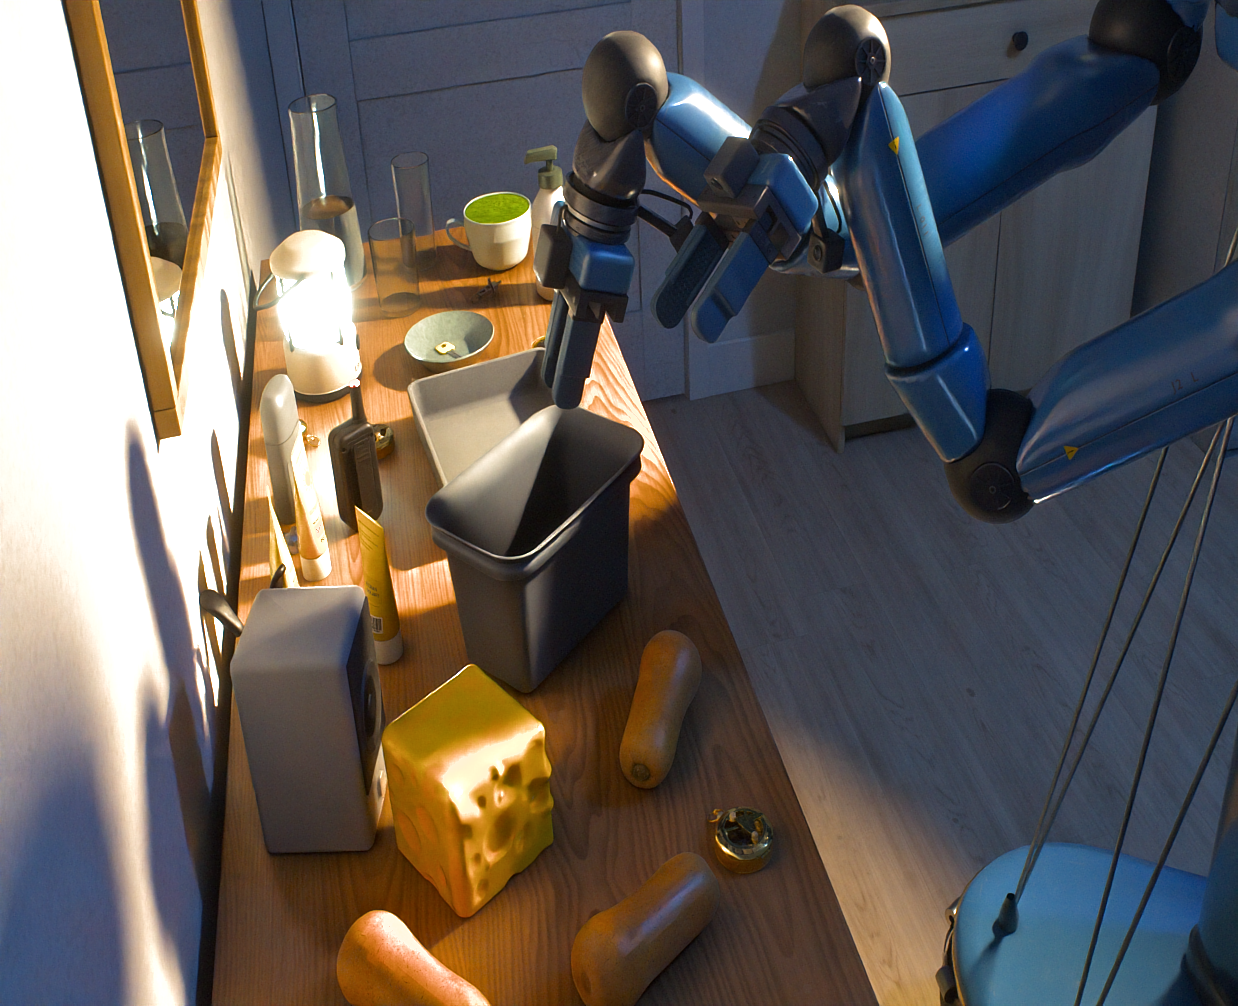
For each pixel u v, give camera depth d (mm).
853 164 1062
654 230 3249
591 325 1125
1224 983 1610
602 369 1649
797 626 2723
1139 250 3293
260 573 1359
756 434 3305
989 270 3083
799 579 2843
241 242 1885
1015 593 2765
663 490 1434
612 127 1051
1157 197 3189
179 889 969
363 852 1059
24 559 693
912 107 2867
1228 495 2991
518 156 3100
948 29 2814
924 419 1132
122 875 814
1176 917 1760
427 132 3025
